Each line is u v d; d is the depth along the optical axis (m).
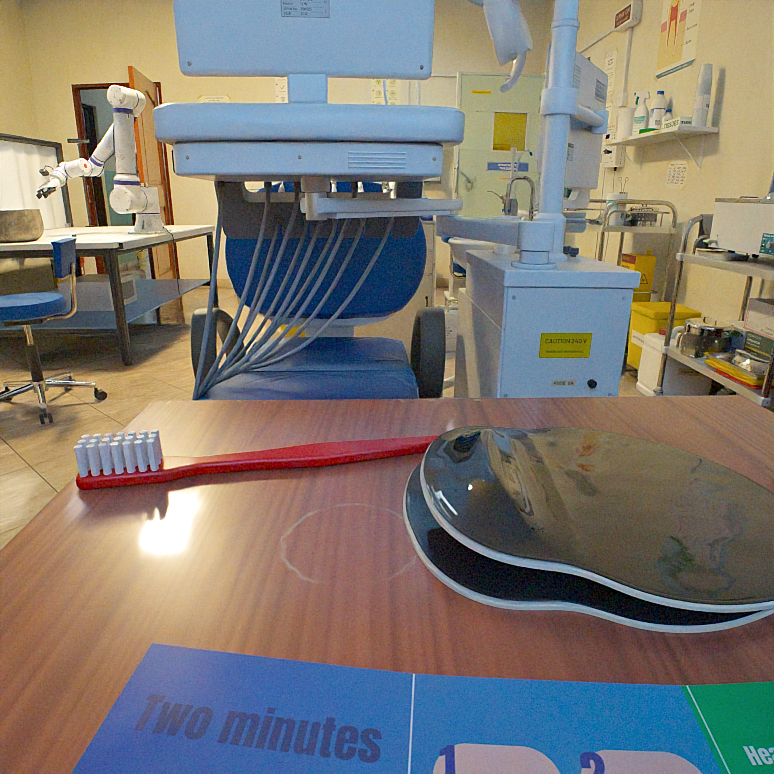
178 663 0.199
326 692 0.191
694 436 0.410
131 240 2.965
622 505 0.290
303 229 1.252
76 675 0.196
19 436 2.124
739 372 1.898
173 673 0.194
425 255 1.653
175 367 3.025
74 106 5.058
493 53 5.079
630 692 0.191
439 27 4.983
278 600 0.239
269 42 0.739
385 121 0.782
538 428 0.390
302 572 0.258
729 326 2.118
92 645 0.211
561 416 0.447
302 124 0.772
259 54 0.745
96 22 4.821
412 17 0.742
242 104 0.758
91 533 0.284
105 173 6.542
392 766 0.166
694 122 2.546
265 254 1.625
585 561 0.237
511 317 0.973
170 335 3.731
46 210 4.238
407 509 0.304
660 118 2.929
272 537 0.285
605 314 0.979
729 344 2.134
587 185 1.388
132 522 0.295
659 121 2.935
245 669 0.198
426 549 0.269
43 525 0.290
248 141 0.792
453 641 0.217
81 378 2.830
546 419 0.441
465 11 4.944
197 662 0.200
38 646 0.209
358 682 0.196
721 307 2.556
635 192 3.382
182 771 0.159
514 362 1.002
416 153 0.821
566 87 0.986
